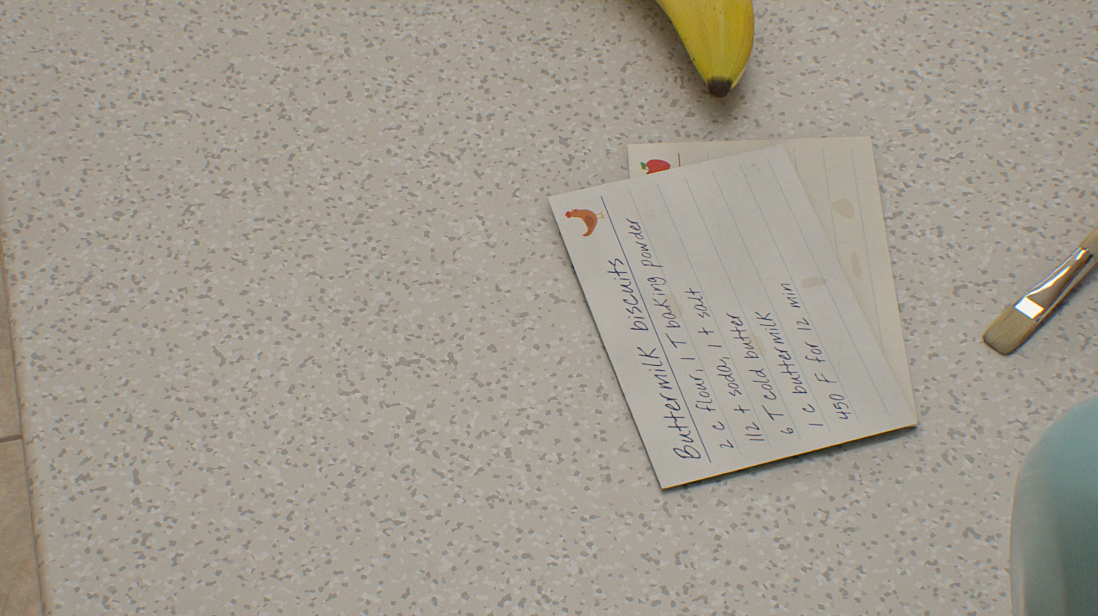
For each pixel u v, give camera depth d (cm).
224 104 114.0
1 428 218.9
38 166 111.9
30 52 116.3
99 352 105.2
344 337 105.5
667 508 99.9
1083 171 110.7
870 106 113.3
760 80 114.5
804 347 104.4
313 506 100.2
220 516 99.9
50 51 116.4
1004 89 113.9
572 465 101.2
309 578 98.1
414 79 114.8
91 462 101.7
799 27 116.5
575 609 97.0
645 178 110.0
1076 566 59.1
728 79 111.7
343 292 107.0
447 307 106.4
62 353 105.2
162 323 106.1
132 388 104.0
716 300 106.0
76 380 104.3
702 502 100.0
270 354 105.0
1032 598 61.8
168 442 102.3
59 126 113.4
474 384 103.9
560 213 108.9
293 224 109.5
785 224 108.5
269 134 112.8
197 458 101.7
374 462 101.5
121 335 105.8
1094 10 117.0
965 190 110.1
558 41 116.2
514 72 115.0
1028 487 62.4
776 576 97.8
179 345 105.4
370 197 110.4
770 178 110.0
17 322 106.4
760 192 109.5
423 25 117.0
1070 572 59.3
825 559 98.3
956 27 116.4
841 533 99.0
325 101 114.0
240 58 115.8
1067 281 105.7
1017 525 63.6
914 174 110.7
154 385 104.1
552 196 109.5
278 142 112.5
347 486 100.8
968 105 113.3
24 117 113.7
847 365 103.8
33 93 114.7
